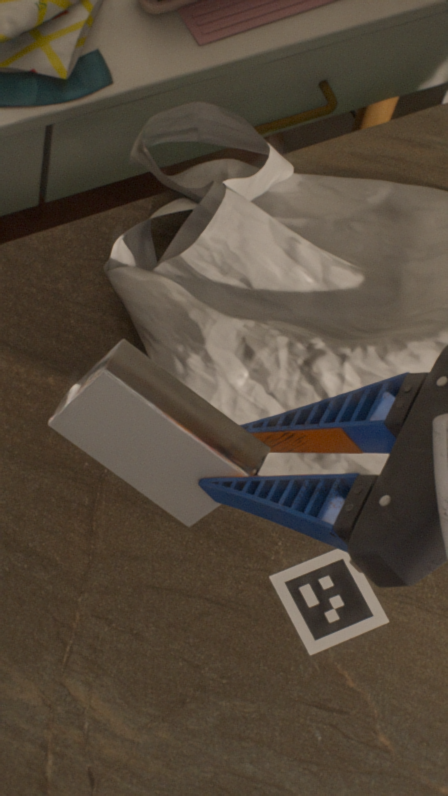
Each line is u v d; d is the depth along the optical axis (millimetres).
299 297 1468
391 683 1341
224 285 1461
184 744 1297
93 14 1800
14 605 1328
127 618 1336
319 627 1354
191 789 1282
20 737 1282
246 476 985
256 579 1365
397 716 1330
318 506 933
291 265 1449
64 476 1382
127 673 1316
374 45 1894
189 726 1304
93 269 1473
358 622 1360
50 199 1871
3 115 1729
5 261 1464
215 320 1407
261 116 1914
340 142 1569
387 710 1331
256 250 1438
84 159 1836
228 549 1373
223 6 1824
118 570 1352
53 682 1305
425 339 1436
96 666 1315
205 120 1540
